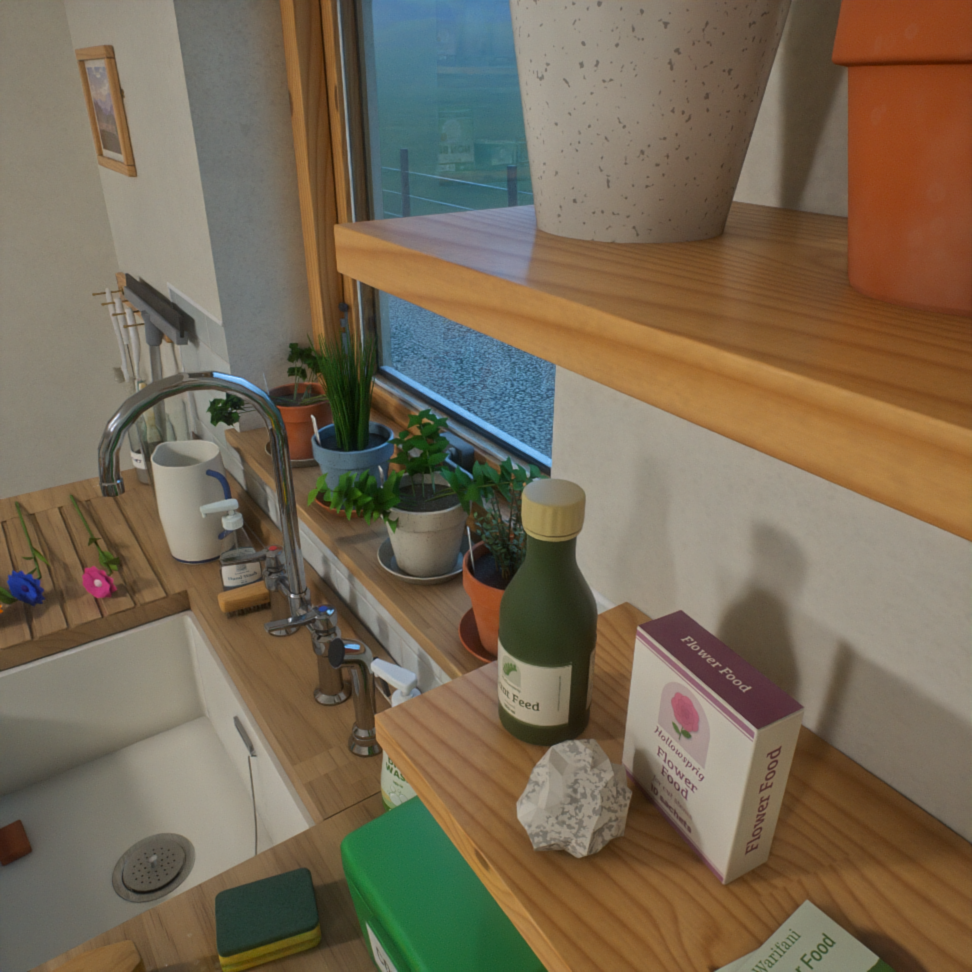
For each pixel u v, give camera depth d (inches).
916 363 7.29
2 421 78.67
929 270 8.69
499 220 14.65
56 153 72.75
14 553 55.79
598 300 9.34
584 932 14.63
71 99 71.84
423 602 38.39
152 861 44.51
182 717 54.67
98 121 68.24
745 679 14.75
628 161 11.93
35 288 75.91
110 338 81.42
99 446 34.36
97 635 49.37
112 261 78.80
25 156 71.51
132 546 56.36
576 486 17.02
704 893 15.33
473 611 36.58
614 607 23.65
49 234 74.87
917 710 16.67
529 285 10.02
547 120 12.32
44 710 48.80
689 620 16.35
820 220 14.73
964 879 15.62
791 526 18.17
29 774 49.78
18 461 80.91
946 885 15.50
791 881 15.57
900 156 8.42
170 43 47.03
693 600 21.56
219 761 51.94
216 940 29.28
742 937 14.55
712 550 20.47
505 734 19.05
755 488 18.76
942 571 15.42
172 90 49.10
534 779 16.09
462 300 11.27
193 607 51.29
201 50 46.33
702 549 20.76
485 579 33.61
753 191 16.74
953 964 14.11
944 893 15.35
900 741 17.21
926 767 16.84
